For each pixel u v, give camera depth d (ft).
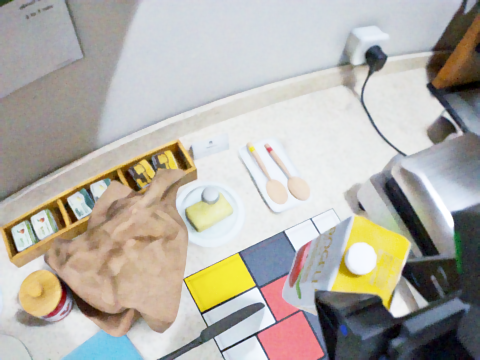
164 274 1.845
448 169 1.611
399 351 0.539
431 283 0.818
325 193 2.233
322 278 0.926
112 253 1.785
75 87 1.539
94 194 2.102
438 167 1.611
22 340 2.065
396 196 1.852
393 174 1.742
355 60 2.014
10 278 2.133
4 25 0.994
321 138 2.311
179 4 1.307
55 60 1.306
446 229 1.574
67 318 2.090
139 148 2.202
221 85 2.024
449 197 1.580
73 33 1.213
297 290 1.188
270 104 2.342
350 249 0.847
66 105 1.623
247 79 2.059
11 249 2.065
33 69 1.288
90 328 2.080
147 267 1.808
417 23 1.905
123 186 2.096
